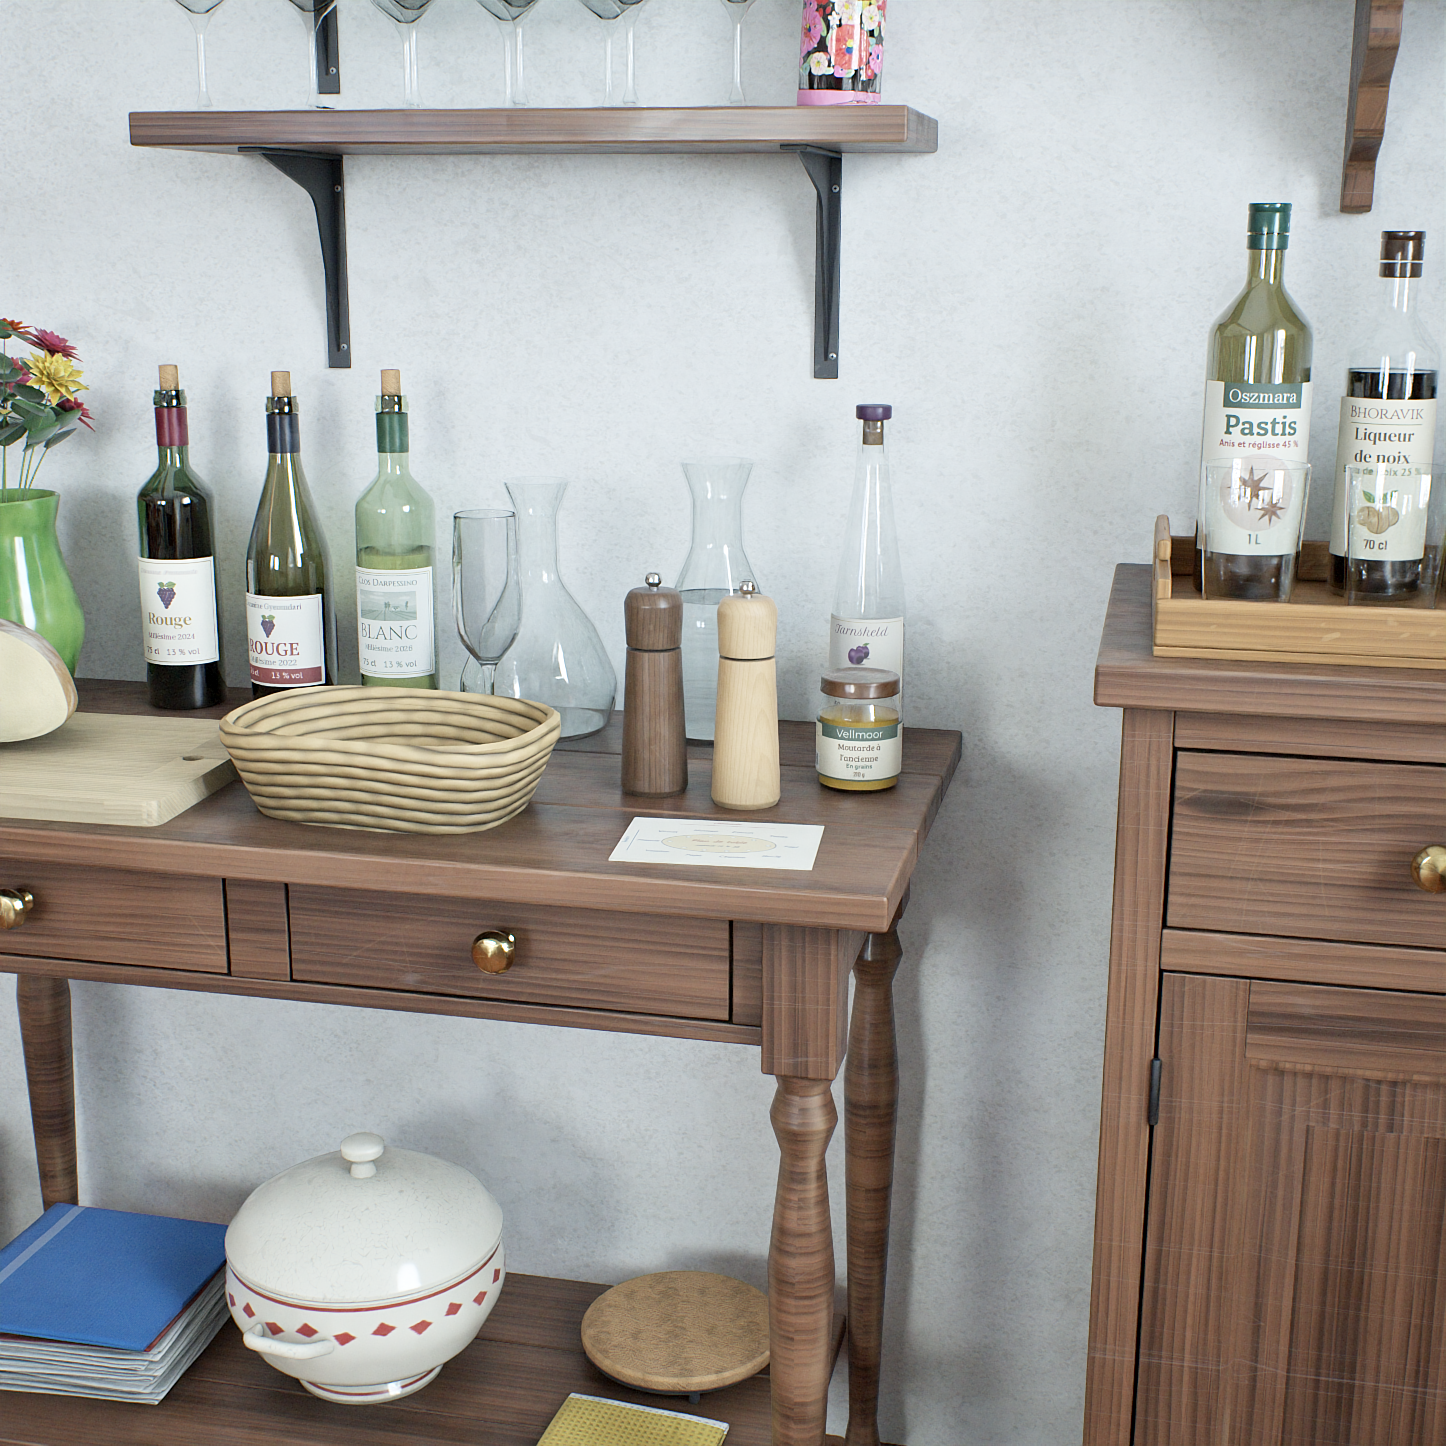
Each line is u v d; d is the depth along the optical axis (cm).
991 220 169.0
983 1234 191.4
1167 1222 142.1
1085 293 168.7
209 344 187.9
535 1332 185.9
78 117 185.5
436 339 182.7
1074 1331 191.6
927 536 176.6
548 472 183.2
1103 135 165.4
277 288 185.0
